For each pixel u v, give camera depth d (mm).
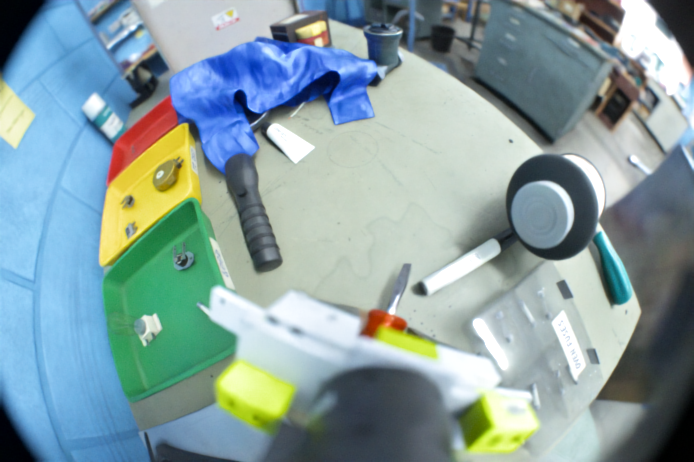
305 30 316
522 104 1209
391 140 272
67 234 188
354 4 1845
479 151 256
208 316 209
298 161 274
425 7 1440
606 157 1137
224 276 202
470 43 1544
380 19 1897
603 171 1089
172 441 147
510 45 961
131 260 219
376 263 218
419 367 79
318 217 242
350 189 250
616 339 140
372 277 213
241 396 73
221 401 75
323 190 253
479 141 262
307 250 229
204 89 260
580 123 1297
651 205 306
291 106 314
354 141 277
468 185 239
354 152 270
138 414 165
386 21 1818
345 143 277
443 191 239
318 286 215
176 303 218
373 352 81
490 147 258
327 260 223
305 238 234
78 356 133
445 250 215
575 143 1206
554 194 116
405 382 71
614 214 516
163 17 240
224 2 295
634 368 245
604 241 169
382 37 249
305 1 1615
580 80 675
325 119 299
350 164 263
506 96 1296
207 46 372
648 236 320
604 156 1142
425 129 276
